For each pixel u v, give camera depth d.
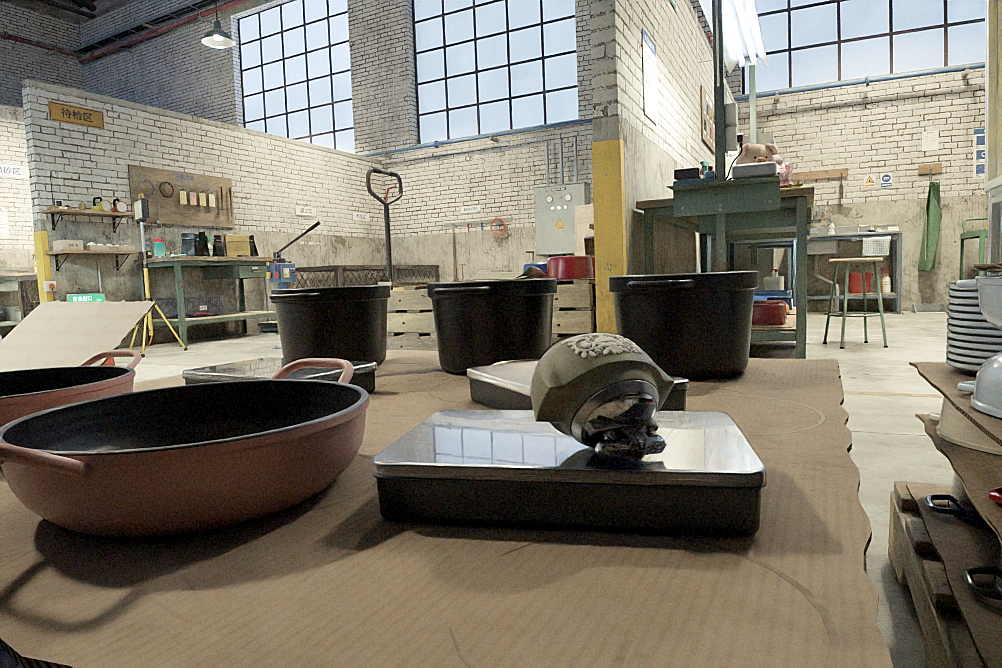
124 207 5.731
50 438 0.475
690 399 0.747
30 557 0.361
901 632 0.853
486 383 0.730
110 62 12.323
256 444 0.373
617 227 2.722
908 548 0.871
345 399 0.550
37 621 0.288
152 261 5.870
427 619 0.283
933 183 6.353
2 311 8.046
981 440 0.802
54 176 5.343
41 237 5.253
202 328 6.738
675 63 3.813
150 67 11.773
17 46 11.638
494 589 0.309
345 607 0.296
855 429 1.942
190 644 0.267
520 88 8.577
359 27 9.475
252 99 10.868
